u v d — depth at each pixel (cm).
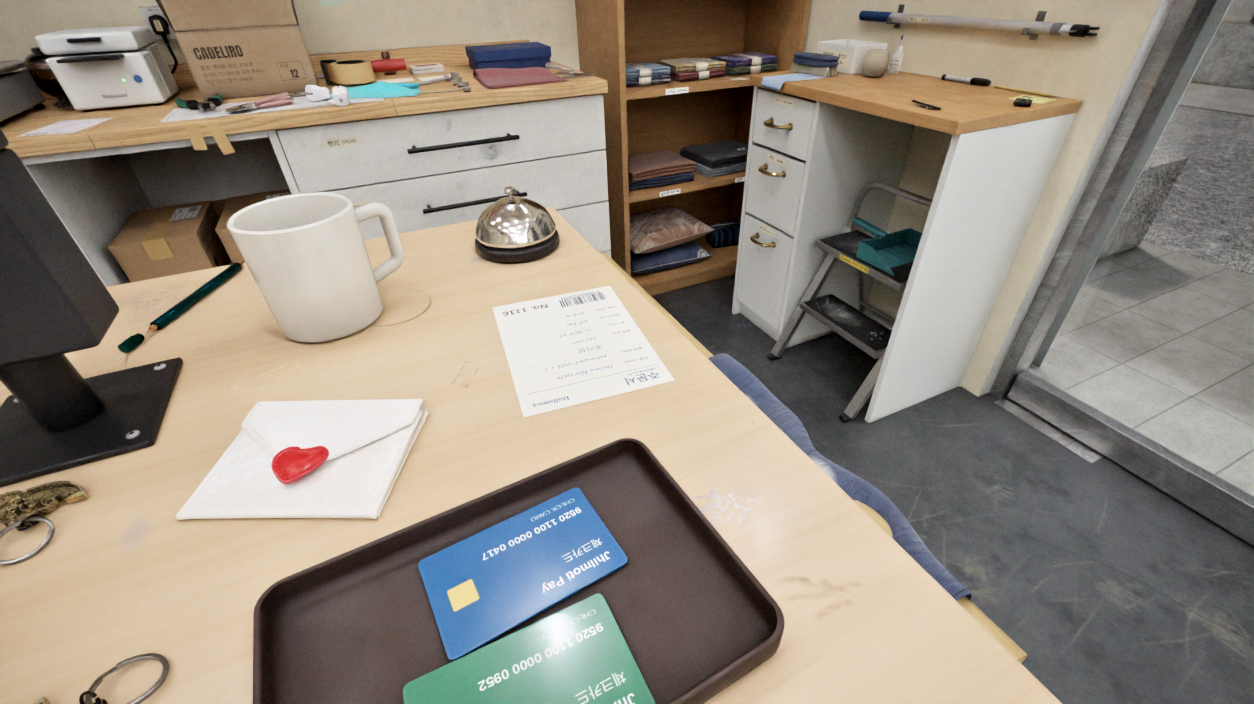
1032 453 151.7
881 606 23.8
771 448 31.8
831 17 183.3
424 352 40.6
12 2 134.4
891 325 194.9
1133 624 112.3
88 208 129.6
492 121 144.9
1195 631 110.9
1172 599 116.5
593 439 32.7
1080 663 106.3
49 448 32.3
